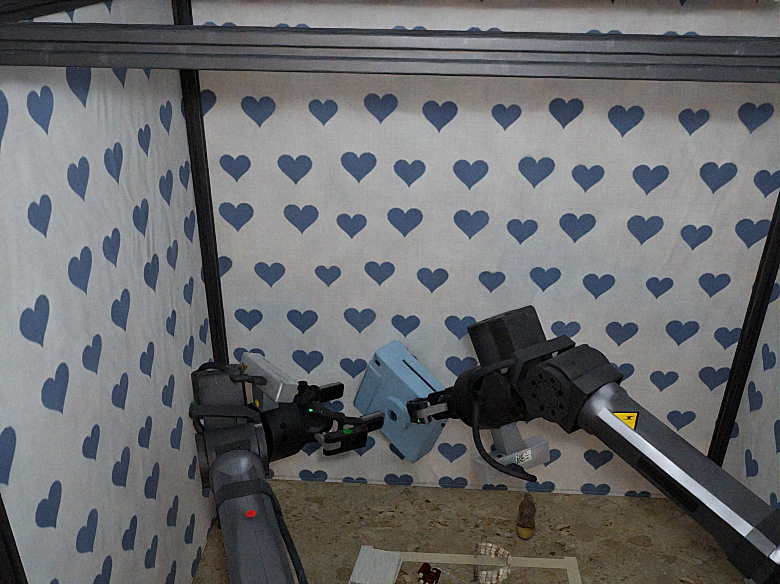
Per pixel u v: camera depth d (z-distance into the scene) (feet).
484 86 3.155
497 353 2.471
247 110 3.263
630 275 3.527
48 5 1.926
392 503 4.089
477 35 1.176
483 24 3.039
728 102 3.127
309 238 3.535
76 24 1.243
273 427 2.748
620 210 3.378
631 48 1.168
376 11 3.039
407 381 3.109
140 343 2.810
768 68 1.172
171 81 3.043
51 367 2.135
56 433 2.180
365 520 3.970
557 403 2.248
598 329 3.674
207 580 3.594
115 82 2.500
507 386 2.483
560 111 3.185
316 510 4.033
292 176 3.394
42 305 2.072
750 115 3.147
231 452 2.356
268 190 3.433
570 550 3.796
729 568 3.702
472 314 3.676
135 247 2.727
